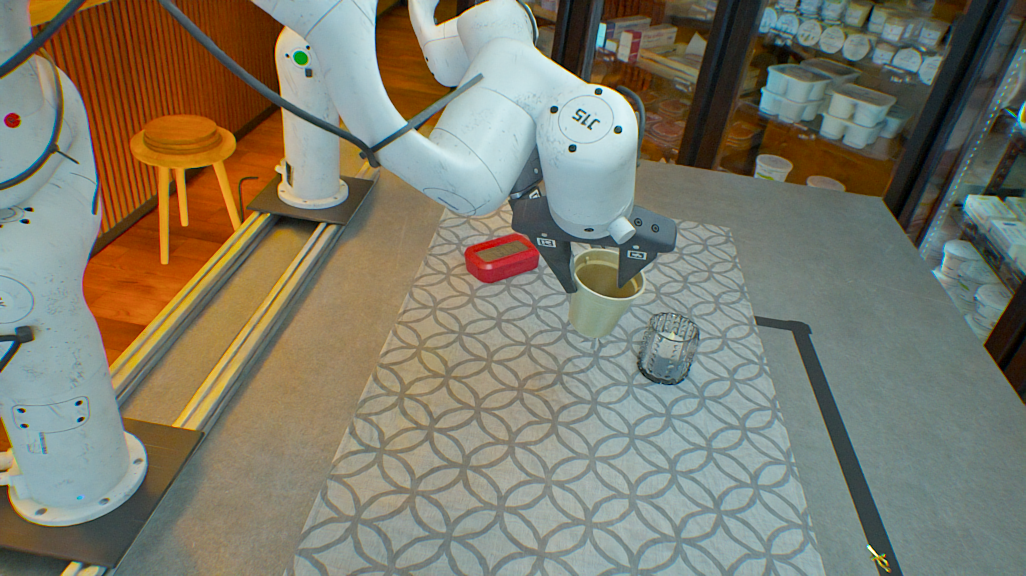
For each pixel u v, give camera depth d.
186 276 2.686
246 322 1.065
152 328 0.983
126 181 2.768
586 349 1.103
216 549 0.752
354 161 1.560
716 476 0.919
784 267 1.395
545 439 0.938
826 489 0.924
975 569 0.846
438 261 1.264
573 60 2.596
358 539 0.781
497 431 0.939
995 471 0.989
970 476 0.975
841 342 1.205
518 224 0.695
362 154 0.544
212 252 2.837
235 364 0.943
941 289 1.396
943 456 1.002
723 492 0.898
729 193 1.653
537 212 0.682
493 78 0.537
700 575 0.794
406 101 4.462
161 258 2.696
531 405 0.987
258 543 0.763
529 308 1.178
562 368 1.061
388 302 1.148
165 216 2.628
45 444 0.672
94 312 2.453
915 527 0.889
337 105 0.516
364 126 0.506
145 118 2.825
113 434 0.723
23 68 0.524
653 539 0.827
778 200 1.653
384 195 1.446
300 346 1.034
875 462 0.976
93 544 0.700
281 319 1.067
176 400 0.919
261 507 0.801
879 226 1.601
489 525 0.816
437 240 1.323
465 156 0.520
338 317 1.100
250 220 1.247
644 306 1.223
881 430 1.032
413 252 1.281
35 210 0.610
